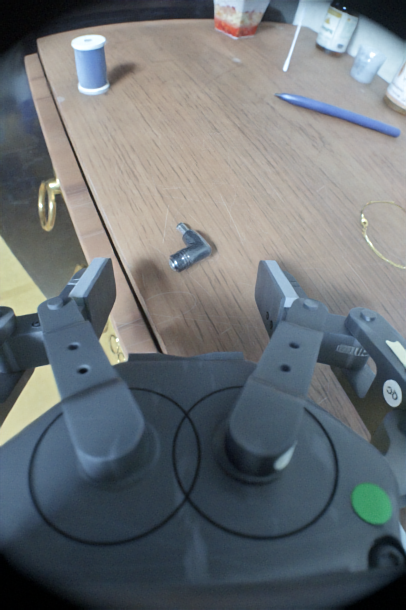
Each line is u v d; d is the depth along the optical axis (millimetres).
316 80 307
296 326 78
